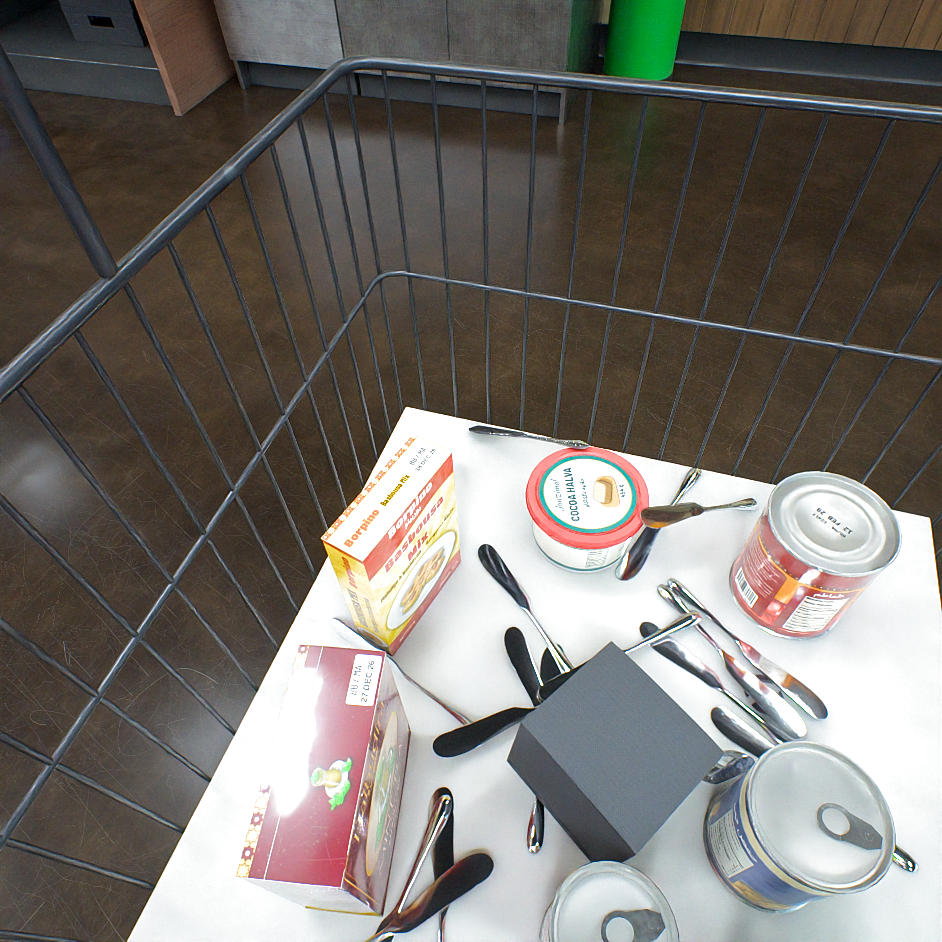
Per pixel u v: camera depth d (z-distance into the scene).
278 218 1.859
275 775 0.387
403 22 2.052
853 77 2.308
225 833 0.517
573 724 0.448
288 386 1.435
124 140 2.187
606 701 0.458
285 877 0.354
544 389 1.405
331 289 1.646
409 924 0.472
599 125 2.148
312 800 0.378
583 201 1.865
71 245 1.806
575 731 0.445
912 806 0.514
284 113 0.443
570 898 0.394
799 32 2.260
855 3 2.158
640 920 0.385
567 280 1.639
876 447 1.279
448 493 0.560
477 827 0.515
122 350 1.527
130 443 1.346
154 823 0.907
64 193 0.296
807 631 0.588
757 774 0.427
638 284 1.621
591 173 1.960
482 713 0.569
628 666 0.475
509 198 1.887
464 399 1.394
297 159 2.069
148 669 1.045
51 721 0.999
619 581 0.644
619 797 0.422
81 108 2.352
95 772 0.951
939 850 0.495
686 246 1.714
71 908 0.849
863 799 0.417
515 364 1.456
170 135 2.199
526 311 0.639
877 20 2.174
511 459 0.743
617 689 0.464
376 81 2.288
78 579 0.359
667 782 0.430
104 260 0.325
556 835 0.510
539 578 0.649
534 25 1.949
